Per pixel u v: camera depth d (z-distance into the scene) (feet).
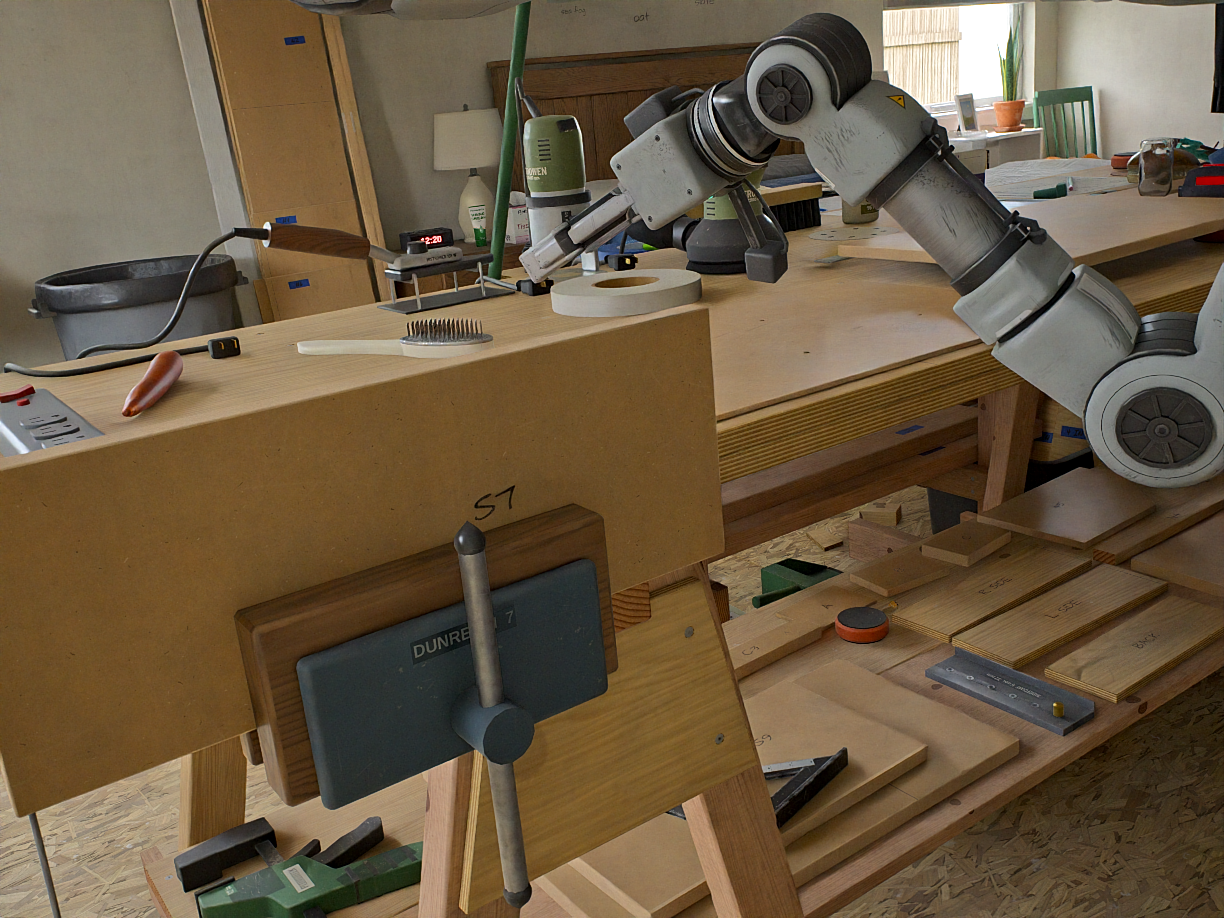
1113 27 19.744
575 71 14.862
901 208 2.446
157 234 12.535
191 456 1.769
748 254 2.762
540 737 2.652
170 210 12.565
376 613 1.886
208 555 1.814
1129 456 2.388
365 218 13.189
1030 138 19.623
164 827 6.265
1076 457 8.081
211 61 12.511
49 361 12.162
